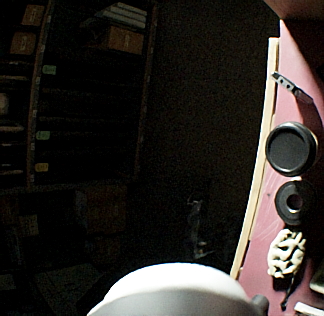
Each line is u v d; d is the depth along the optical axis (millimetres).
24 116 1436
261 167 423
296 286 341
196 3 1532
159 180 1859
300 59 337
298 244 331
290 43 346
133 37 1788
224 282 105
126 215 2191
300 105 346
